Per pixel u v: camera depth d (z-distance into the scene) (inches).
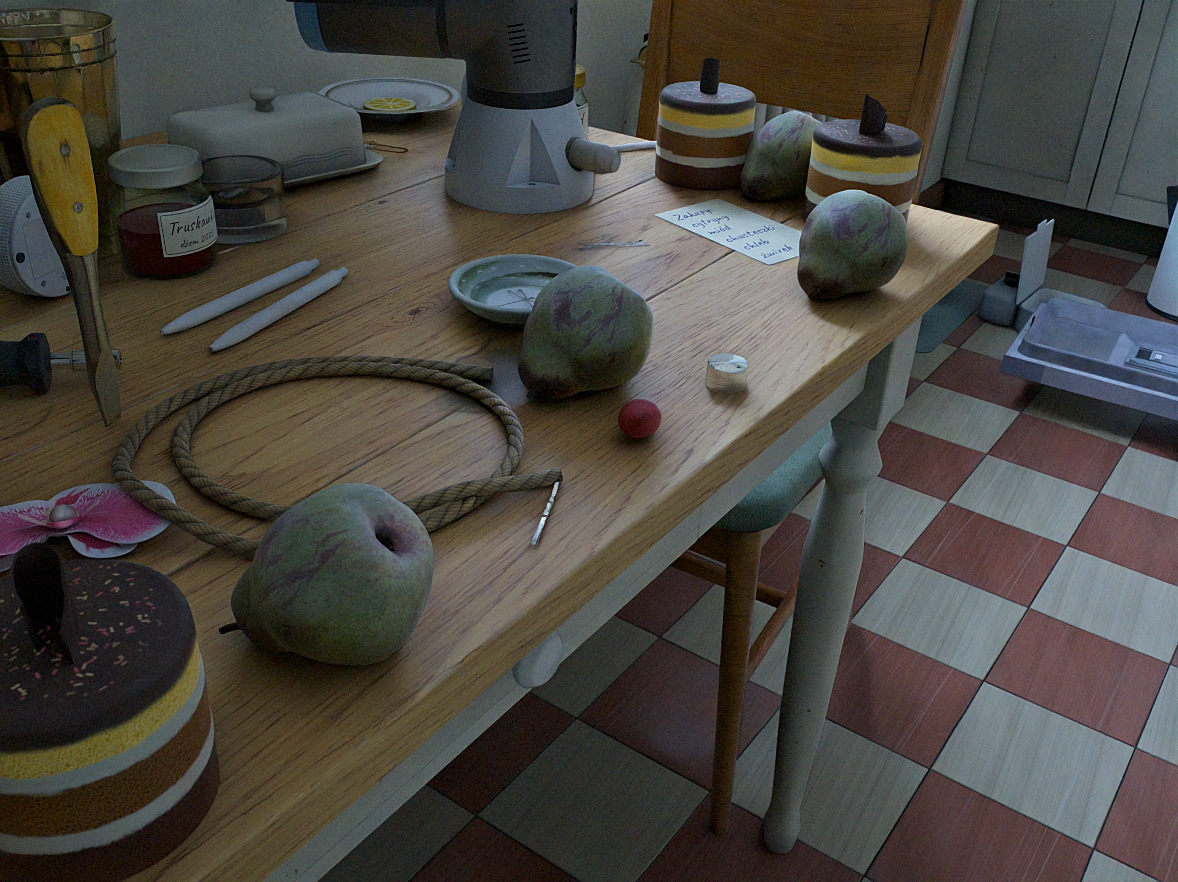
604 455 24.48
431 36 35.15
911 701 60.67
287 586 17.03
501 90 35.69
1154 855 52.63
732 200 38.92
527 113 35.99
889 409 39.39
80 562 15.86
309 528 17.26
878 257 30.71
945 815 54.15
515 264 31.51
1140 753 58.10
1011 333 100.84
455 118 46.12
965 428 85.99
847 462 40.65
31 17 31.50
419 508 21.85
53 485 22.68
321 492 18.24
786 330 30.22
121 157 30.68
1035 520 75.80
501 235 35.27
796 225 37.08
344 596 16.93
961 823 53.78
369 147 42.14
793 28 52.16
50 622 14.78
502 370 27.58
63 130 21.36
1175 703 61.34
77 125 21.61
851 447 40.51
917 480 79.45
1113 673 63.19
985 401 89.80
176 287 31.00
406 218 36.20
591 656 62.66
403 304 30.65
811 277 31.25
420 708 18.18
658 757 56.55
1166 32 107.54
